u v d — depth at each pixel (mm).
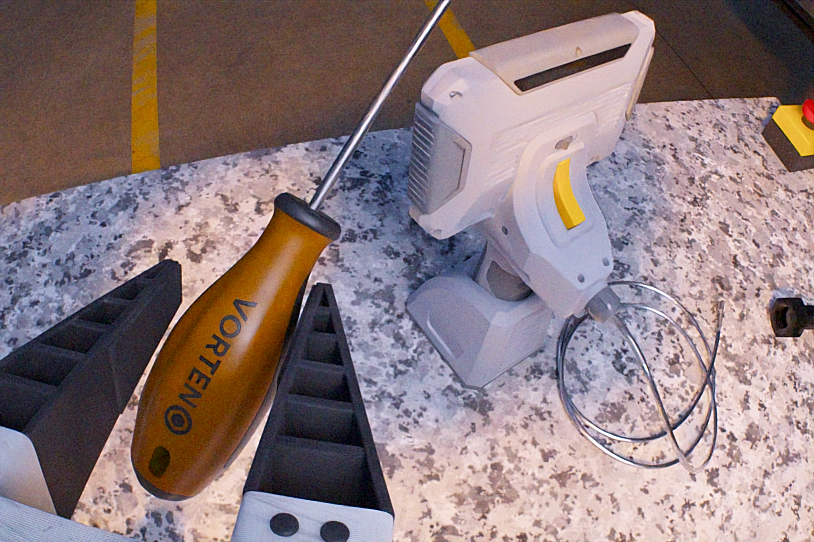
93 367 117
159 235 504
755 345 526
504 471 434
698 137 681
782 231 618
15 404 105
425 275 518
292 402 117
